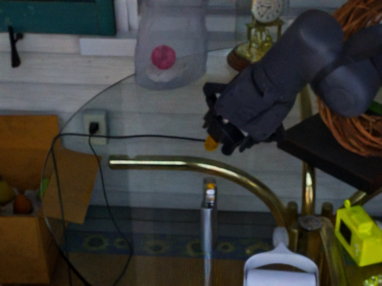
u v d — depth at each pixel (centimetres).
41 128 225.8
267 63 95.6
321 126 144.0
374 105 131.7
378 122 128.1
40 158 231.7
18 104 226.8
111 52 206.9
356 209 116.5
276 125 103.9
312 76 90.5
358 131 126.6
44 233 207.1
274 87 96.3
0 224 201.1
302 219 122.8
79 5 199.6
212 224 113.5
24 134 227.3
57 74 219.6
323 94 90.8
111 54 207.2
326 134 141.3
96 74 218.4
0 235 202.4
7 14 203.3
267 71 95.8
